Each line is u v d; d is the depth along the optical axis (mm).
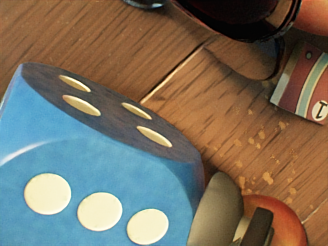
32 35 201
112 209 146
